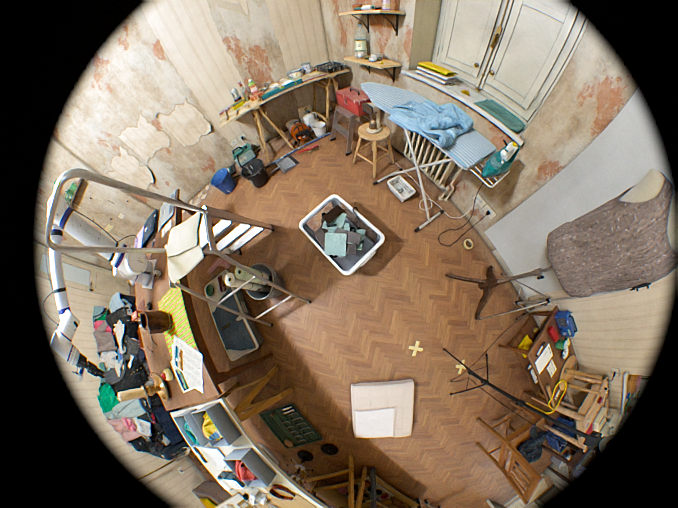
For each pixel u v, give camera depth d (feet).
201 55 1.989
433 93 2.985
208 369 1.692
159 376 1.392
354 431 2.851
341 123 6.744
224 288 4.056
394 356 3.756
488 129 2.501
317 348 3.931
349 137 5.294
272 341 4.011
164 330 1.637
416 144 4.324
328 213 4.062
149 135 2.639
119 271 1.380
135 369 2.015
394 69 3.221
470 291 4.132
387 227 4.905
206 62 2.311
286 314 4.261
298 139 5.966
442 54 2.393
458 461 2.093
